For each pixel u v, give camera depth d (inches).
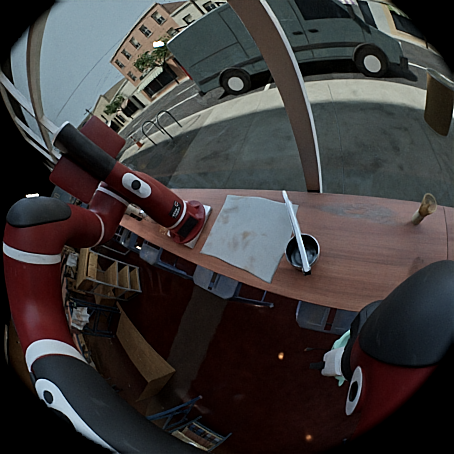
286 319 45.00
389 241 11.33
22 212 3.39
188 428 21.88
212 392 38.59
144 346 64.85
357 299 11.03
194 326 59.86
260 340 45.08
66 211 6.77
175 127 196.81
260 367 38.99
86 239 10.63
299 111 11.42
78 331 41.04
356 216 14.82
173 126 204.82
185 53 112.86
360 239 13.57
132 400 43.97
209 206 27.97
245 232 21.92
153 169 162.03
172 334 62.39
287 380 31.69
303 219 18.45
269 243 19.39
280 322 45.44
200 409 33.80
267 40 6.77
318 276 14.55
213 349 50.54
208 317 59.28
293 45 79.28
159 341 63.27
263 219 21.41
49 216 5.01
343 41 53.78
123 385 53.56
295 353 36.75
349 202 15.97
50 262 4.59
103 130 15.76
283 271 16.89
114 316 90.05
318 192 20.28
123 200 19.45
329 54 71.84
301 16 50.61
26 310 2.30
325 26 49.73
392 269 9.94
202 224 25.54
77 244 9.81
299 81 8.94
